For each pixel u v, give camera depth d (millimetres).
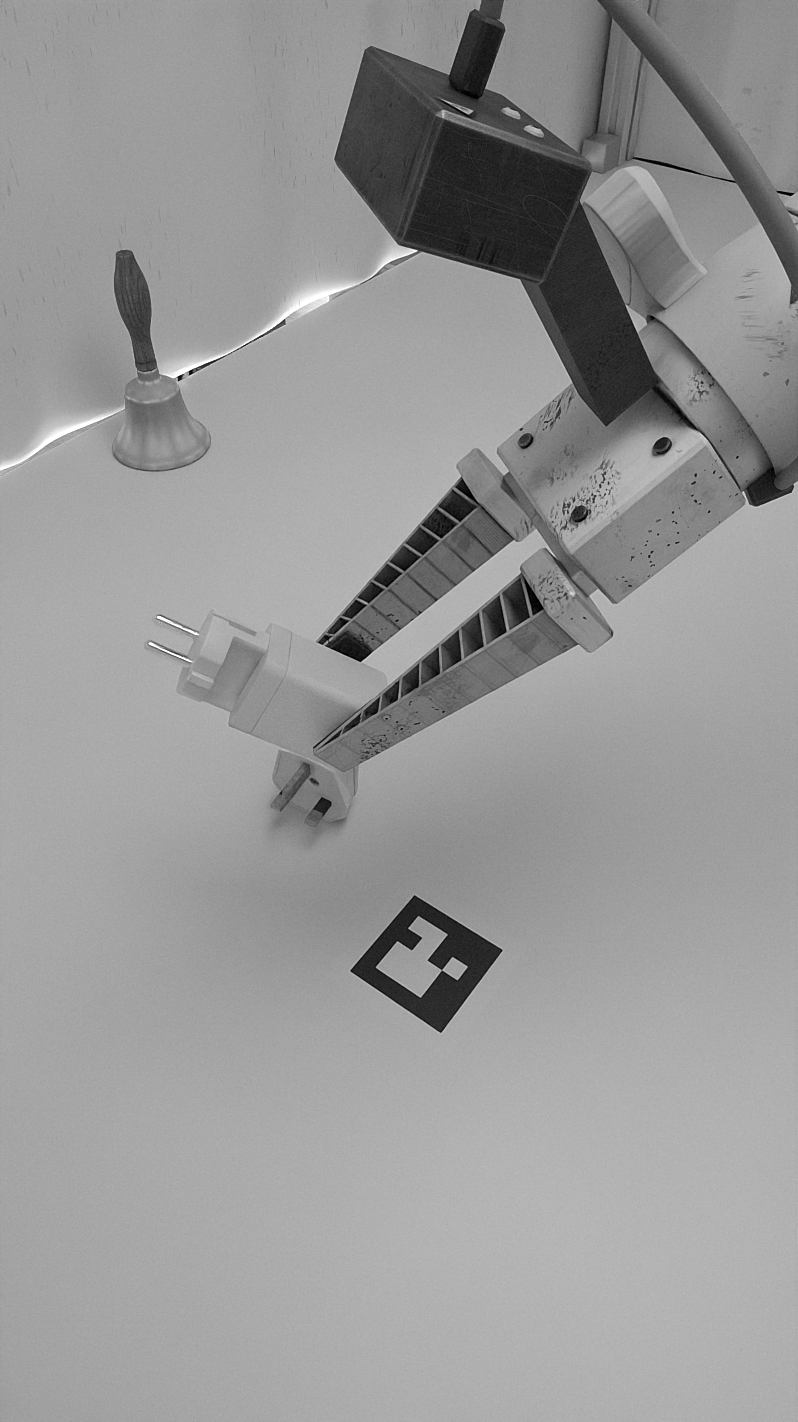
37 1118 454
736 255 328
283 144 914
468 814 576
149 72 769
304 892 538
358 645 419
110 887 540
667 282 334
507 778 595
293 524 770
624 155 1329
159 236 845
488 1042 480
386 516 778
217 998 495
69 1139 447
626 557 351
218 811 576
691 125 1293
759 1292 407
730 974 506
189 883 542
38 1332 395
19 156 716
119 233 811
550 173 253
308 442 852
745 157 228
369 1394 382
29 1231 421
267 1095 462
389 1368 388
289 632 404
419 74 269
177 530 764
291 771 556
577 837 565
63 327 807
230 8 796
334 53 909
